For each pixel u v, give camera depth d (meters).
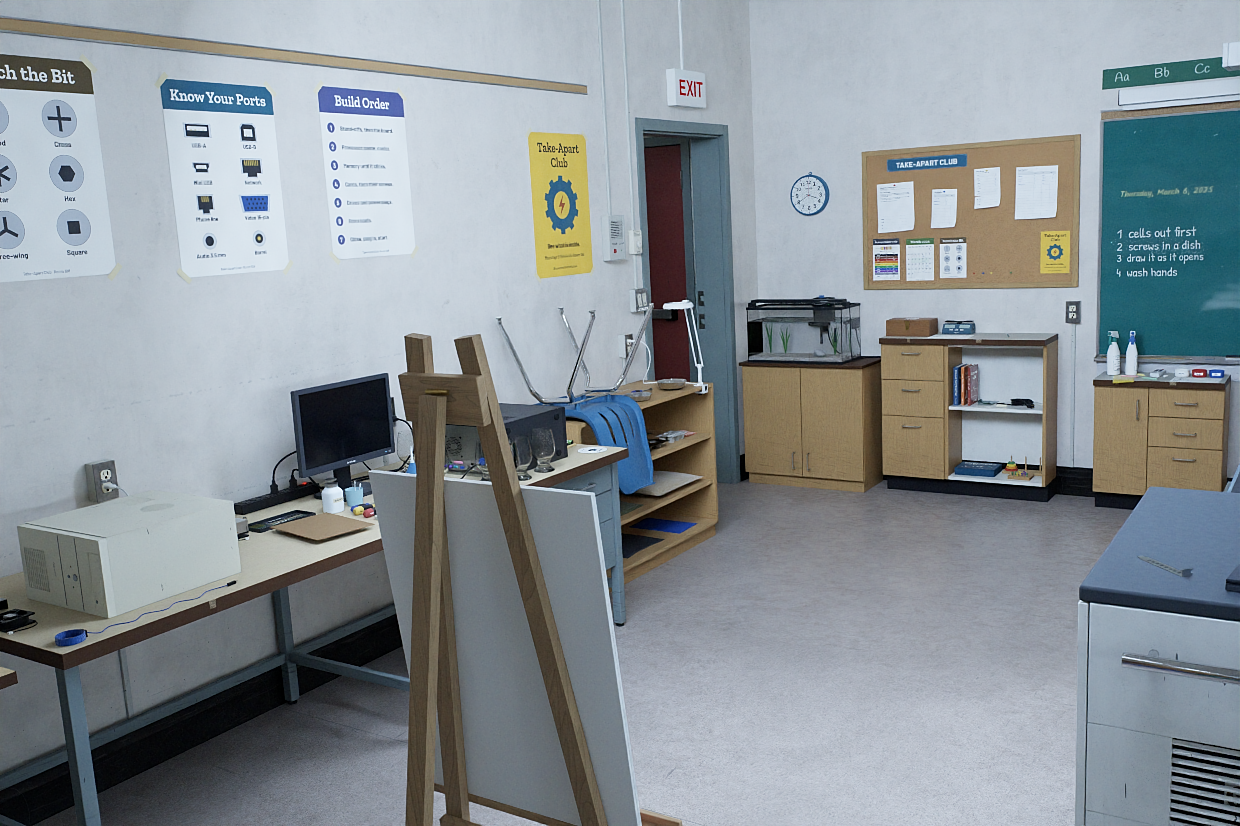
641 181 5.908
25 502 3.254
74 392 3.362
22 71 3.184
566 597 1.625
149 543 2.888
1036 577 4.979
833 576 5.140
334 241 4.180
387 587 4.503
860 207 6.688
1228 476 5.871
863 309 6.786
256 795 3.409
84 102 3.342
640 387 5.731
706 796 3.260
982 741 3.501
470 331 4.847
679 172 7.299
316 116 4.081
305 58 4.018
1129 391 5.788
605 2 5.573
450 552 1.726
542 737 1.742
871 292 6.741
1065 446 6.288
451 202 4.707
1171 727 1.856
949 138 6.342
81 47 3.327
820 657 4.223
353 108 4.226
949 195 6.381
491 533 1.666
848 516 6.121
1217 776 1.835
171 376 3.634
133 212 3.494
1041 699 3.771
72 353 3.350
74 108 3.317
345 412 3.953
